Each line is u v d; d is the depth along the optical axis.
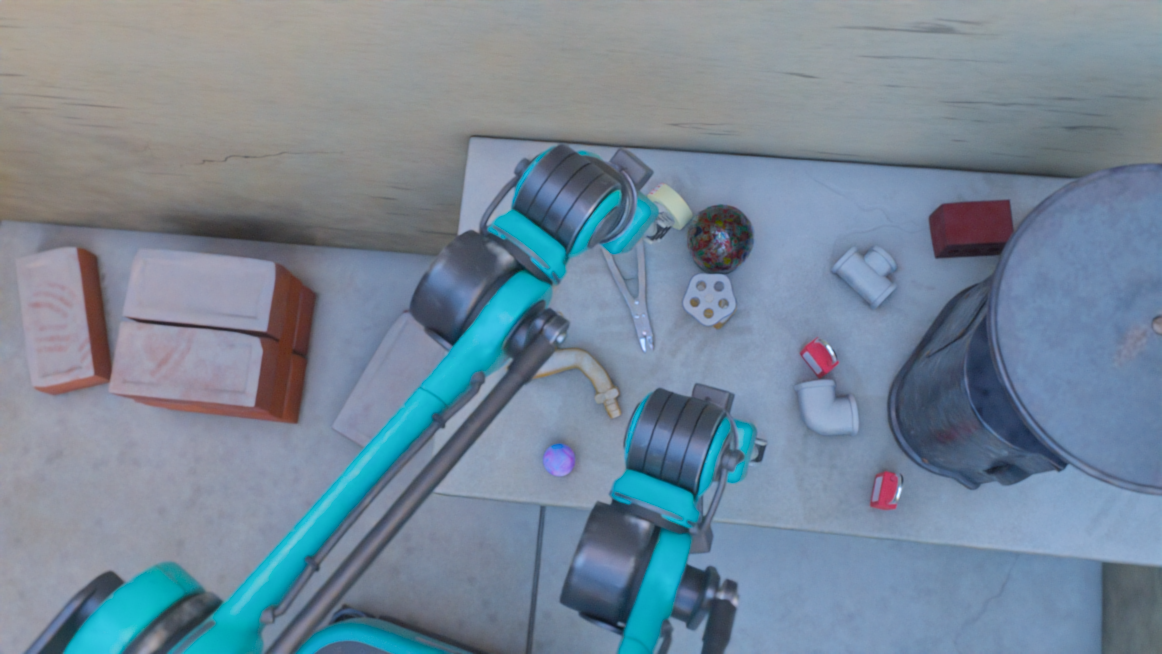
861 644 1.765
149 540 1.880
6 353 1.961
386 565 1.843
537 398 1.249
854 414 1.176
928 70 1.030
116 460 1.910
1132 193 0.852
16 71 1.267
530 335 0.736
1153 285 0.838
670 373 1.243
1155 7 0.881
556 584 1.817
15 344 1.963
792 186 1.272
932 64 1.017
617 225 0.882
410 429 0.746
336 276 1.942
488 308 0.765
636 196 0.897
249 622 0.690
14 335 1.966
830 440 1.216
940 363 1.034
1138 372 0.827
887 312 1.238
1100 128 1.120
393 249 1.915
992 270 1.238
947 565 1.777
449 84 1.176
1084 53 0.967
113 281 1.971
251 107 1.304
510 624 1.811
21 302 1.896
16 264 1.910
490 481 1.235
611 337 1.255
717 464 0.775
